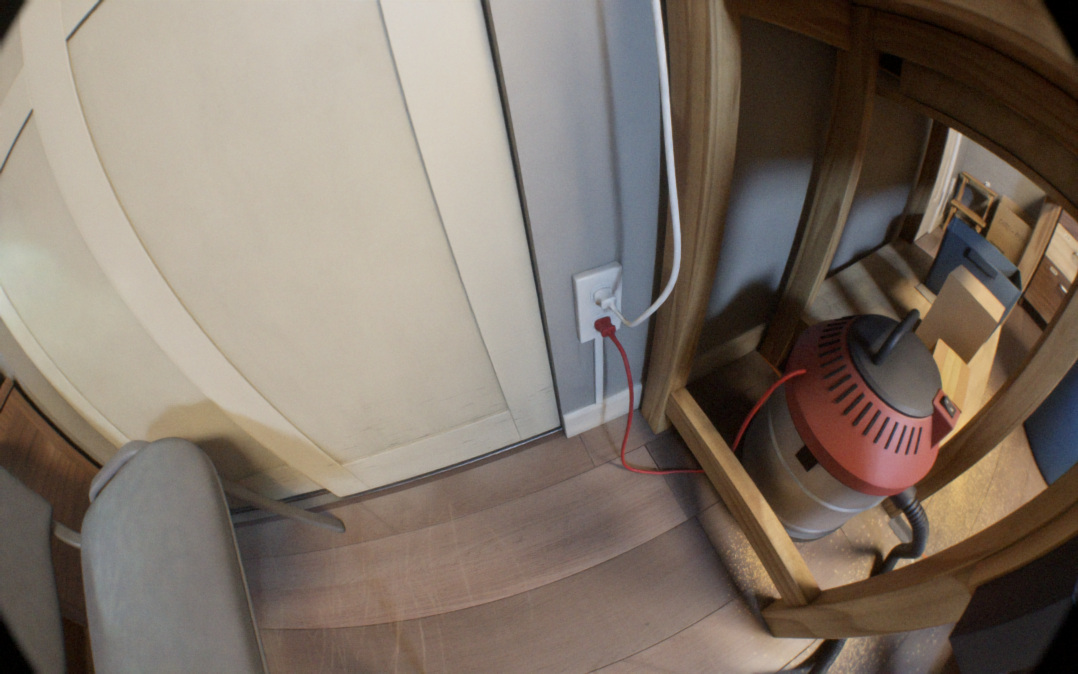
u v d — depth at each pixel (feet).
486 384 1.928
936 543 0.976
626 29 0.866
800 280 1.969
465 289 1.454
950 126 0.582
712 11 0.629
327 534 2.026
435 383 1.787
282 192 0.931
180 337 1.016
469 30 0.801
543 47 0.858
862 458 0.864
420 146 1.011
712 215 1.152
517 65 0.879
